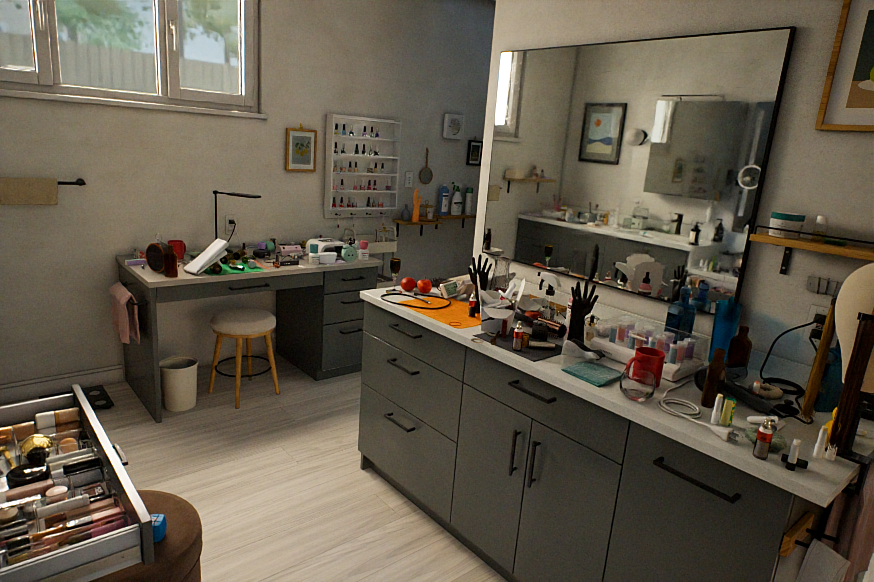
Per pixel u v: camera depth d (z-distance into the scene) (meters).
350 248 3.462
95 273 3.168
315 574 2.019
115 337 3.312
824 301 1.712
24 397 3.077
